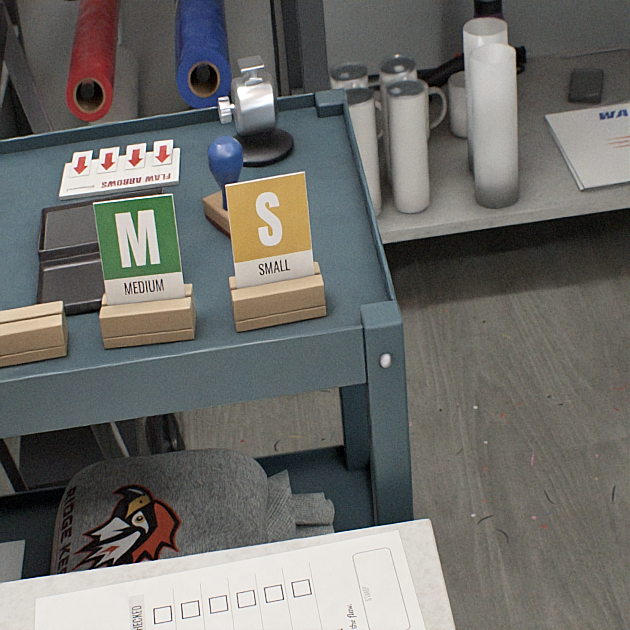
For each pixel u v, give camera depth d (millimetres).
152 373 1031
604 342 2659
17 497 1528
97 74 2503
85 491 1397
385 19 3245
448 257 2961
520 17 3273
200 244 1178
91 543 1333
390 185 2781
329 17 3230
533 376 2597
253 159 1277
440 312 2798
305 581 1030
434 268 2932
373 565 1036
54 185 1293
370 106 2590
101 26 2671
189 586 1038
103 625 1013
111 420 1045
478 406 2542
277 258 1064
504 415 2513
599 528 2250
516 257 2934
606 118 2904
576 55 3190
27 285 1154
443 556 2238
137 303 1064
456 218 2652
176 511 1341
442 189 2747
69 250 1164
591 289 2809
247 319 1063
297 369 1041
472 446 2452
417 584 1016
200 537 1309
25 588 1054
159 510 1344
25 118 3136
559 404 2521
